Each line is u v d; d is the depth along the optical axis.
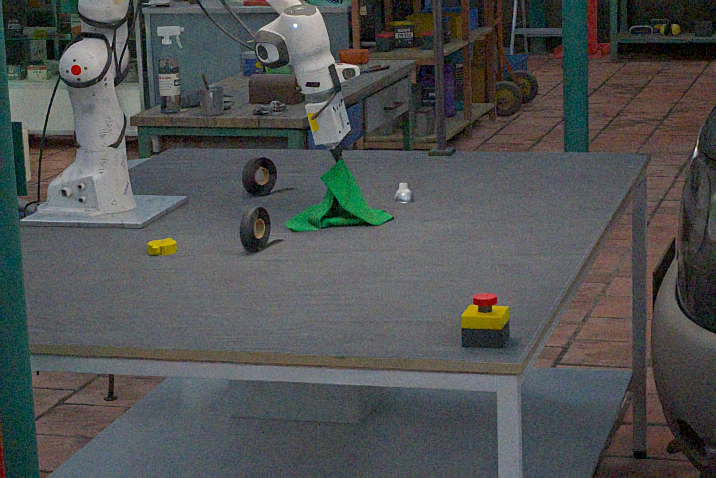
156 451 4.302
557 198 4.149
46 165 9.330
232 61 9.307
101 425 5.228
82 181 4.098
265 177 4.310
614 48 12.284
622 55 12.664
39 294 3.466
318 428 4.421
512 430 2.956
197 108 6.099
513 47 12.312
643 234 4.656
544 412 4.475
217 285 3.483
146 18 9.380
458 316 3.203
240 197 4.295
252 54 6.764
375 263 3.608
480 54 10.307
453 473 4.084
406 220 3.982
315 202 4.206
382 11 12.989
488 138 9.633
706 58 12.356
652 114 10.178
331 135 3.881
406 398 4.623
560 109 10.468
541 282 3.413
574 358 5.696
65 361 3.141
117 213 4.102
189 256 3.726
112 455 4.286
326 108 3.860
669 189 8.172
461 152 4.761
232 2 9.469
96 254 3.775
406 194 4.160
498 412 2.956
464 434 4.338
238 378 3.063
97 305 3.370
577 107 7.884
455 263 3.583
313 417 4.470
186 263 3.667
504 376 2.939
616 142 9.363
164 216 4.118
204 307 3.327
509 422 2.955
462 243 3.748
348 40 9.096
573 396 4.589
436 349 3.010
